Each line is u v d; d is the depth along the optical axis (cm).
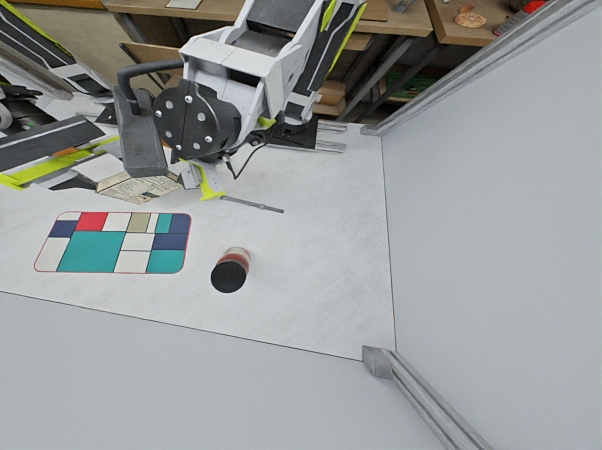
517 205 23.0
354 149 54.3
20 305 35.6
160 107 10.8
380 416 24.6
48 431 18.4
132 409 21.3
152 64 11.2
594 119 18.9
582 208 18.4
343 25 21.2
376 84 118.3
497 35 64.5
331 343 35.2
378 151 54.0
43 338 29.0
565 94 21.2
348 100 168.0
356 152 53.8
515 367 20.2
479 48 107.0
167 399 22.9
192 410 22.1
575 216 18.6
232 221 45.2
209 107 9.4
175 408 22.0
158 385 24.4
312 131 51.7
